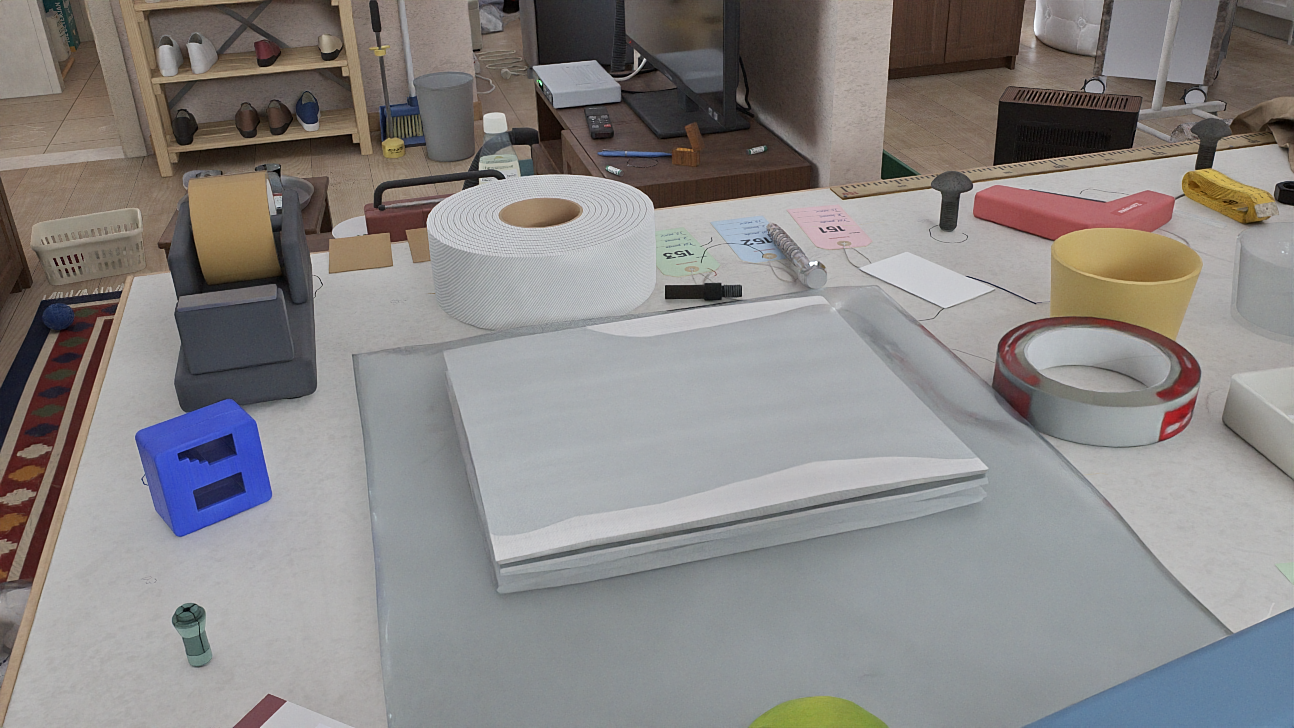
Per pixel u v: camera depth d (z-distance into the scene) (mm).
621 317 795
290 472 639
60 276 3119
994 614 518
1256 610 515
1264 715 278
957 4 4503
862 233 910
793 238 907
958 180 882
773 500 553
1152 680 294
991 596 529
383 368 742
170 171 3883
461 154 3927
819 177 2125
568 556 532
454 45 4208
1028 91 3335
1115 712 290
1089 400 627
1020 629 509
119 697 491
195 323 663
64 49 5412
